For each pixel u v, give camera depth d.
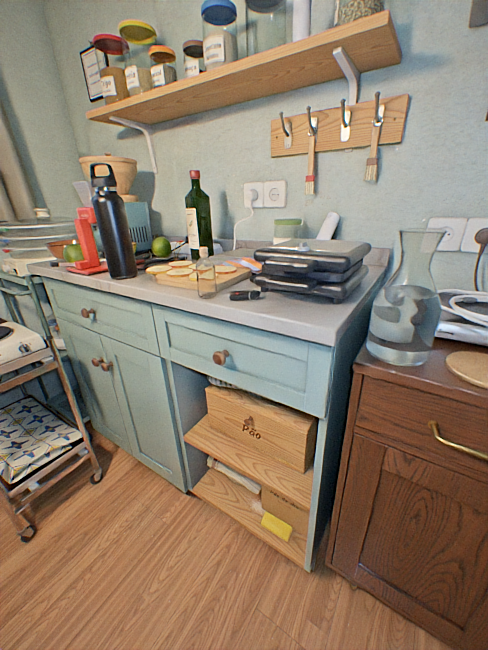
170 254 1.073
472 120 0.620
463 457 0.453
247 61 0.645
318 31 0.711
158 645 0.724
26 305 1.350
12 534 0.979
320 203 0.858
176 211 1.188
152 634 0.743
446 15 0.586
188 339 0.686
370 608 0.778
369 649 0.708
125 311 0.798
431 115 0.653
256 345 0.560
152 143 1.117
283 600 0.799
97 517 1.025
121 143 1.220
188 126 1.011
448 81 0.619
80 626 0.761
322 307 0.509
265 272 0.581
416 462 0.503
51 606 0.801
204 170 1.041
